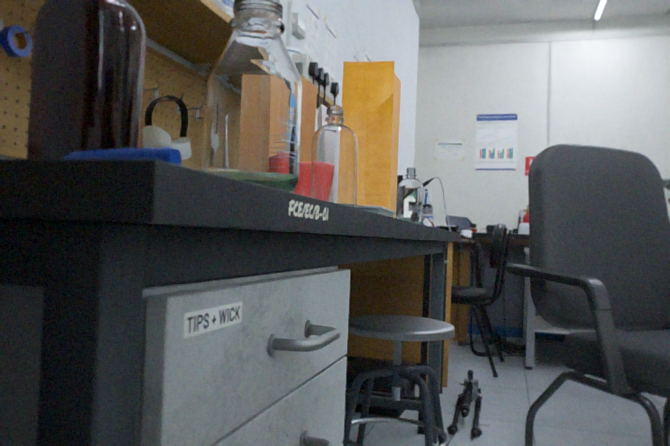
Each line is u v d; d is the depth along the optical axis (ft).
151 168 0.911
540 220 6.414
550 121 19.661
